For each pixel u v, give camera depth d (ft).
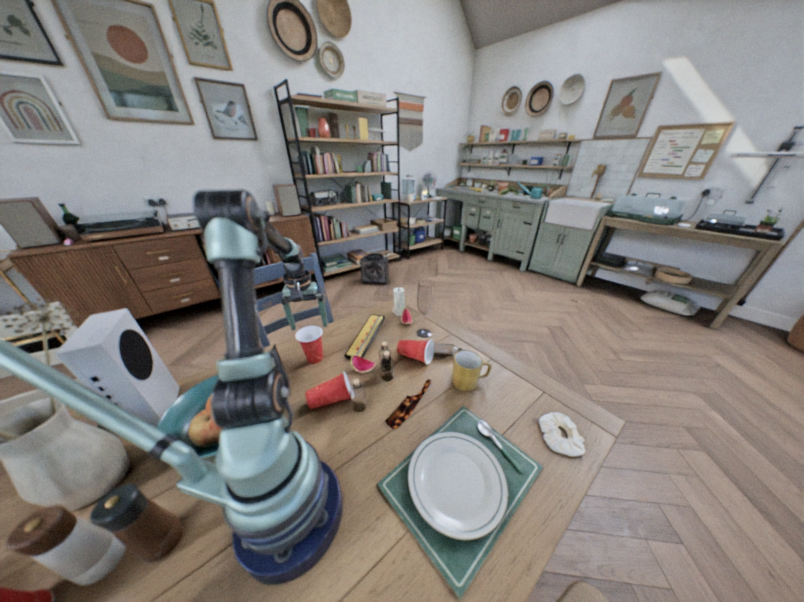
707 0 6.734
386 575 1.357
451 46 10.803
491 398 2.352
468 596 1.293
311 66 8.173
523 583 1.333
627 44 8.041
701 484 3.940
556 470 1.814
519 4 9.295
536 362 6.259
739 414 5.016
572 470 1.815
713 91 7.113
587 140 9.521
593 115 9.199
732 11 6.515
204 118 7.168
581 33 8.754
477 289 9.673
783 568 3.138
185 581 1.335
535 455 1.905
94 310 6.247
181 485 1.242
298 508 1.213
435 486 1.690
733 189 7.387
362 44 8.791
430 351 2.830
